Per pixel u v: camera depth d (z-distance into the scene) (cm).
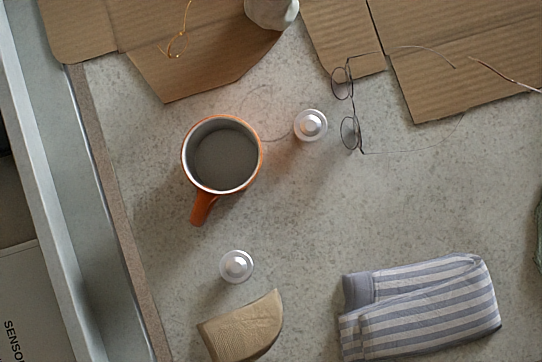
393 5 97.2
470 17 97.1
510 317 96.3
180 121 97.1
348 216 96.7
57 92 97.3
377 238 96.6
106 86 97.3
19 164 90.0
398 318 95.2
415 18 97.1
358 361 96.0
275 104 97.2
